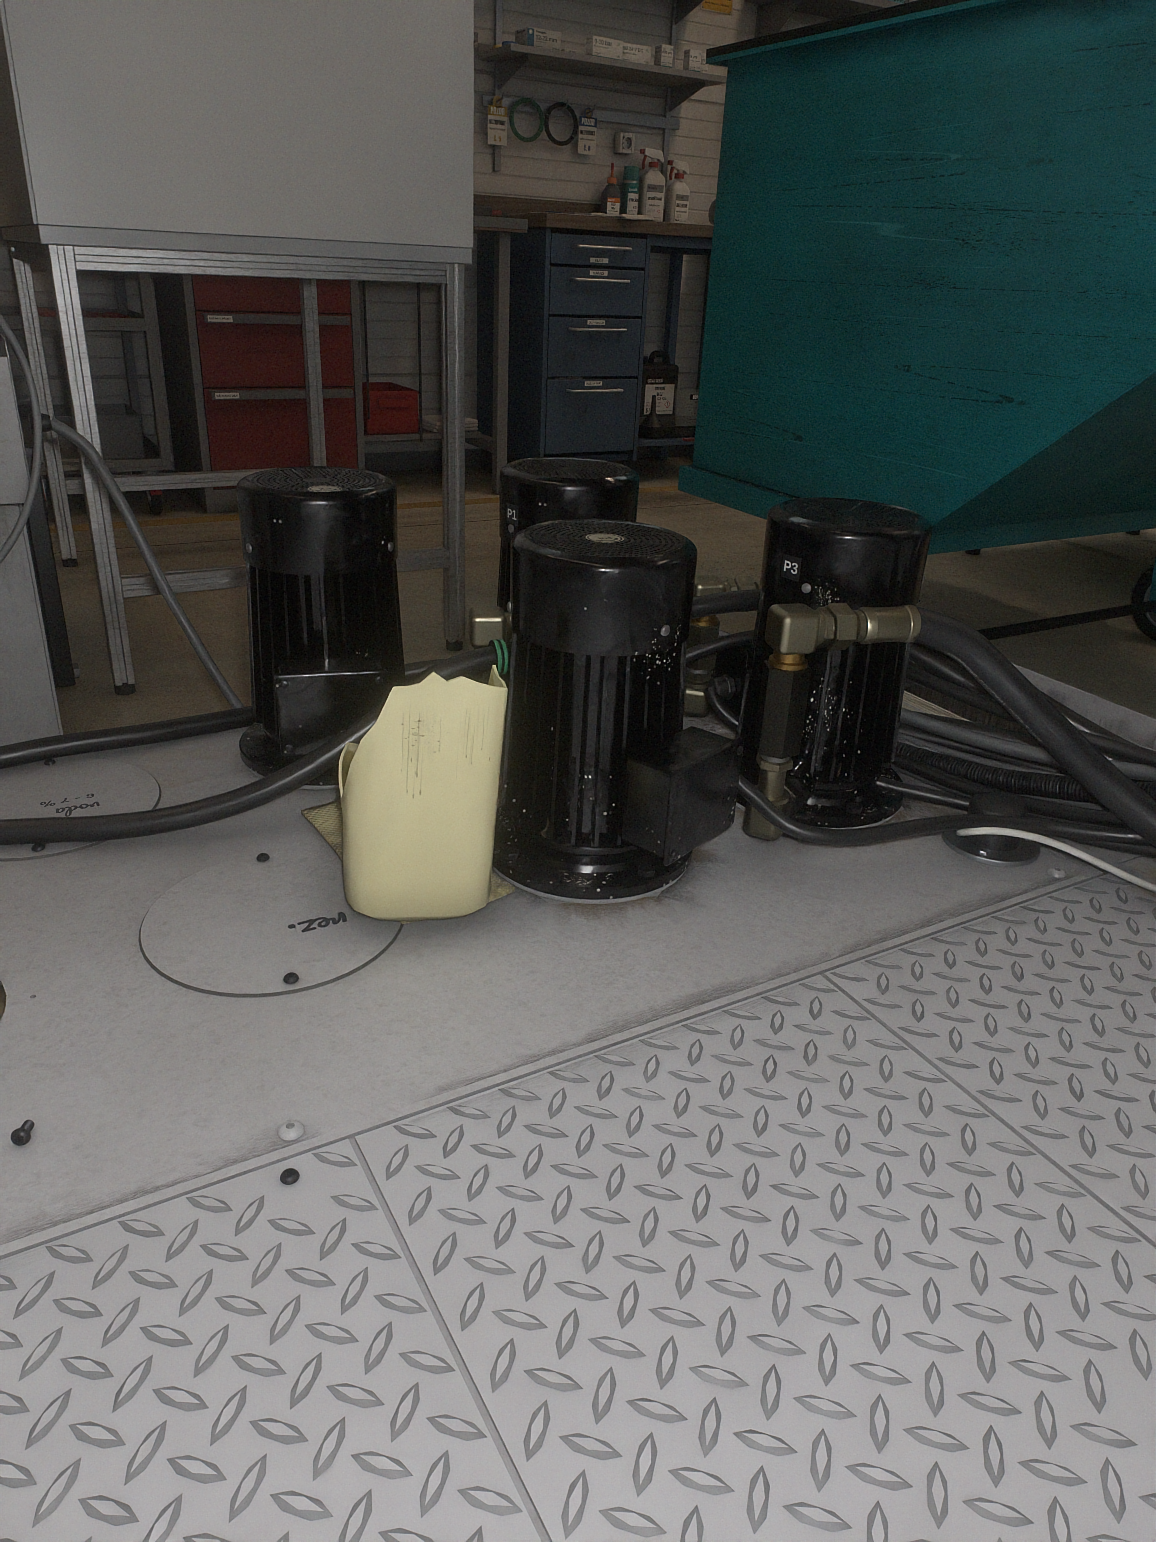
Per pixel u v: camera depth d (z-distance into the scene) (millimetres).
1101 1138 625
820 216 1972
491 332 3905
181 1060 650
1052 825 906
